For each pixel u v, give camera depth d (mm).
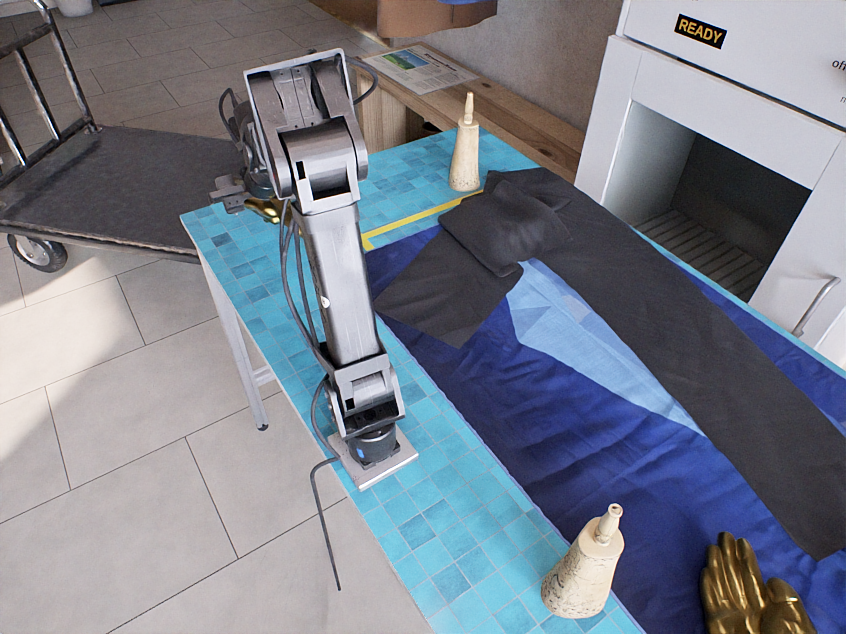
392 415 682
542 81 1976
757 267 1488
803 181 919
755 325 905
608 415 781
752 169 1425
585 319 910
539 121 1929
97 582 1289
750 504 690
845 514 678
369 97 2402
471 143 1103
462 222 1049
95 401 1646
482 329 892
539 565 638
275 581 1300
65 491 1446
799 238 961
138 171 1983
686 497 696
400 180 1192
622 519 675
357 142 526
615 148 1220
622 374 831
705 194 1565
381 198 1144
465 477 714
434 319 903
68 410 1622
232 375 1721
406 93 2070
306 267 993
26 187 1906
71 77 2024
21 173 1881
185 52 3500
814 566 636
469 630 589
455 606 606
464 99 2041
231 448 1544
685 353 859
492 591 617
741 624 569
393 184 1181
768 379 825
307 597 1276
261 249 1026
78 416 1608
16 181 1932
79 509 1413
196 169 1995
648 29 1068
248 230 1066
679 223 1602
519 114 1964
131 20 3910
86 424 1590
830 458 733
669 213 1655
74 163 2017
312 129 522
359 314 602
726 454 737
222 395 1668
